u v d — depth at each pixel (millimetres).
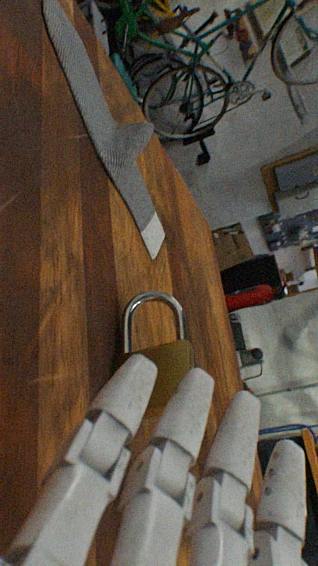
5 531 137
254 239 4903
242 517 104
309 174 3283
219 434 122
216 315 578
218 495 103
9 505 142
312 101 3081
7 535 138
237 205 3755
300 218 4508
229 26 2943
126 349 246
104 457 90
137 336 289
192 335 428
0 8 234
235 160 3364
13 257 182
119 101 413
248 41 3573
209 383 125
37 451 162
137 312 301
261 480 554
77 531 72
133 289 307
